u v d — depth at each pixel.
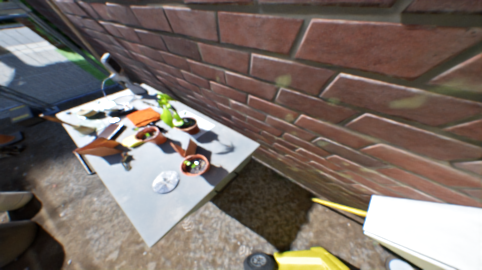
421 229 0.312
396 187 0.369
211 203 0.913
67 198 0.949
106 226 0.832
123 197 0.404
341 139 0.335
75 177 1.055
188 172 0.400
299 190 0.963
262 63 0.279
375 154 0.309
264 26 0.216
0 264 0.680
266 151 0.812
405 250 0.308
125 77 0.690
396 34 0.145
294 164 0.706
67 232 0.814
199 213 0.873
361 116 0.251
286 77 0.274
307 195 0.939
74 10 0.667
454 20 0.120
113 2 0.411
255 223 0.832
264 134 0.597
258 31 0.228
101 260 0.727
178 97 0.939
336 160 0.430
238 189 0.974
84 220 0.856
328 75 0.223
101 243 0.776
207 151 0.514
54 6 0.619
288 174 0.970
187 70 0.507
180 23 0.318
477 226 0.253
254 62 0.288
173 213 0.373
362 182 0.456
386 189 0.408
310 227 0.814
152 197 0.403
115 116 0.654
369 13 0.144
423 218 0.325
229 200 0.924
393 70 0.170
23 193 0.933
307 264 0.637
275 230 0.806
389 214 0.392
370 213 0.440
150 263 0.717
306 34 0.192
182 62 0.477
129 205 0.389
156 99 0.753
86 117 0.644
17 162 1.157
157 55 0.549
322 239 0.774
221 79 0.422
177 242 0.775
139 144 0.538
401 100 0.192
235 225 0.826
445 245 0.266
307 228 0.811
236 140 0.549
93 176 1.059
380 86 0.192
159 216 0.369
